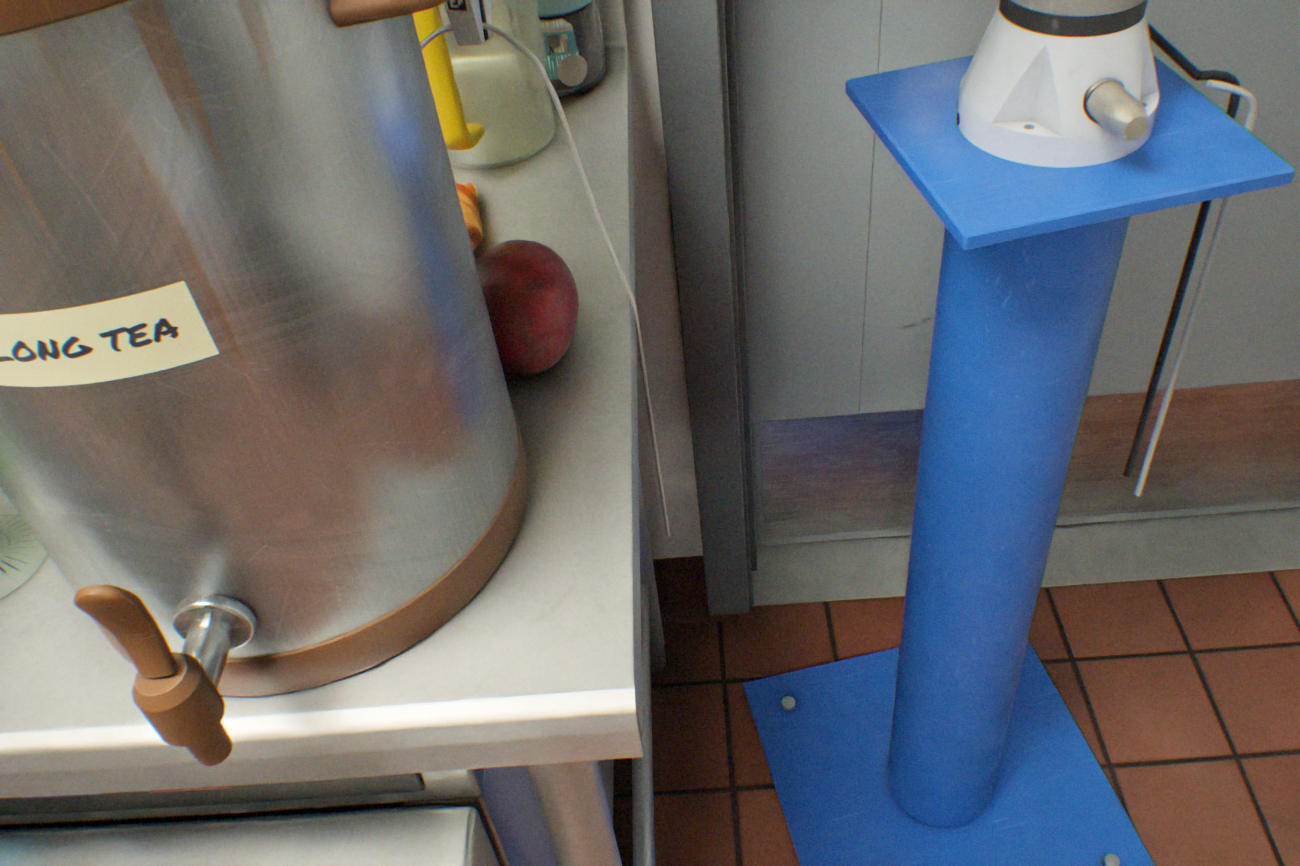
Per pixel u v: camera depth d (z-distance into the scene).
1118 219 0.765
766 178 1.249
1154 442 0.990
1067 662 1.515
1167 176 0.701
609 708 0.502
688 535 1.514
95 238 0.350
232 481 0.428
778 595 1.640
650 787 1.215
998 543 0.981
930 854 1.329
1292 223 1.304
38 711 0.528
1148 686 1.477
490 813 0.686
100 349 0.376
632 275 0.769
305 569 0.471
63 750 0.516
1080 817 1.344
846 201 1.272
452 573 0.527
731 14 1.080
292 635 0.494
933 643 1.116
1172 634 1.531
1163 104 0.765
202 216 0.360
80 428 0.401
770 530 1.669
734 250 1.191
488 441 0.529
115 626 0.404
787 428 1.521
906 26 1.131
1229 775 1.376
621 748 0.517
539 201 0.818
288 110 0.362
